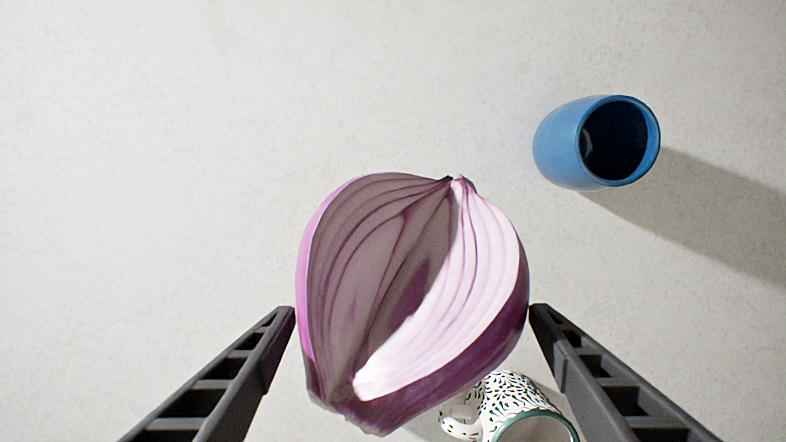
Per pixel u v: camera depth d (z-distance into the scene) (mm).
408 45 424
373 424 118
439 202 148
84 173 403
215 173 416
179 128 408
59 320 415
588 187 380
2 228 400
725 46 462
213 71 406
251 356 110
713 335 499
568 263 469
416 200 143
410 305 127
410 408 118
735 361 506
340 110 423
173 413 93
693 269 487
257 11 404
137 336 425
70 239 408
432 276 131
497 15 430
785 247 497
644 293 483
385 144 432
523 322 123
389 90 426
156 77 401
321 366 120
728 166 478
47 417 423
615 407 89
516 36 435
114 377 426
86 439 430
